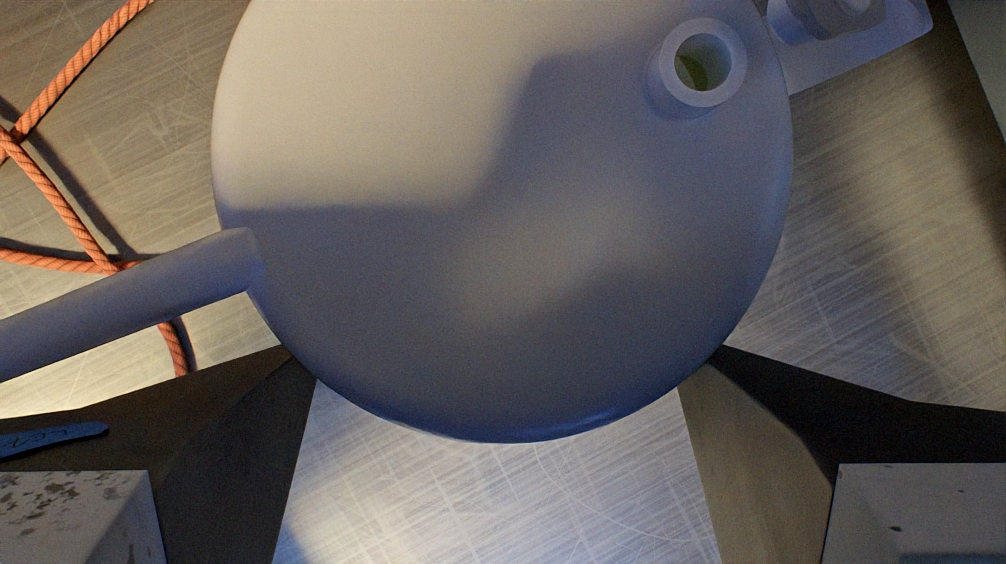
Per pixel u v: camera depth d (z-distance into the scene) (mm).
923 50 267
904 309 273
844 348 271
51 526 61
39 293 240
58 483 66
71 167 238
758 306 267
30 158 229
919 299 273
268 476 102
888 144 268
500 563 262
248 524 94
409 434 256
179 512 74
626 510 266
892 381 274
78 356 242
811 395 91
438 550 259
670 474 267
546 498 262
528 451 261
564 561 265
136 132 240
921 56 267
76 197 239
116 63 238
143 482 67
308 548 254
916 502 63
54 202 230
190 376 103
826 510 70
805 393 92
